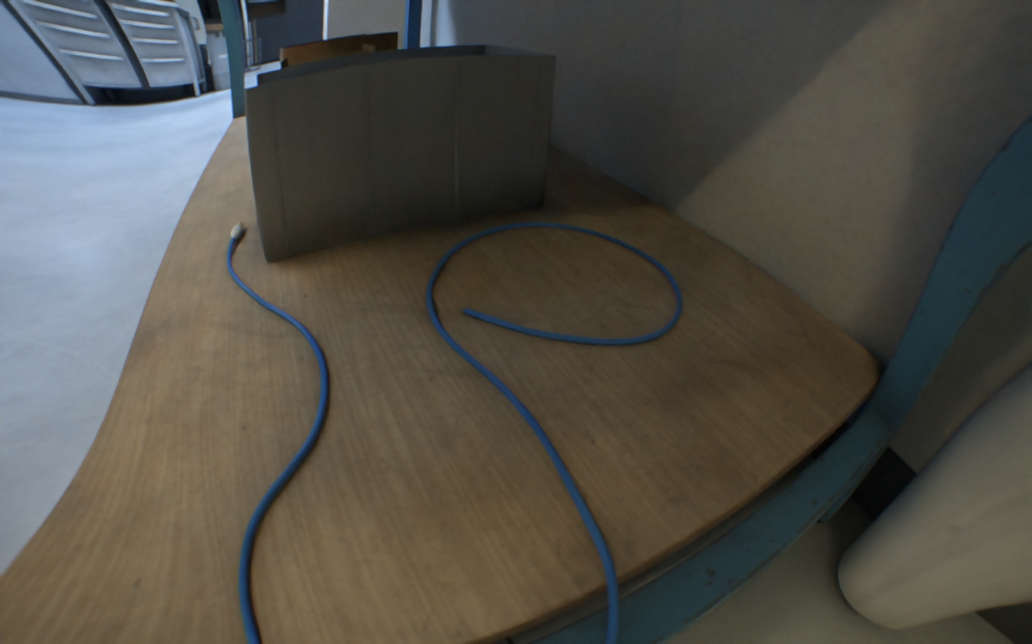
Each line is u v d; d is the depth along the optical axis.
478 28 1.101
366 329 0.383
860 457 0.318
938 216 0.326
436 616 0.200
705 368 0.374
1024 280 0.278
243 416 0.290
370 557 0.223
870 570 0.320
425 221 0.537
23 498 0.380
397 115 0.449
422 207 0.525
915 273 0.367
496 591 0.217
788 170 0.494
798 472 0.524
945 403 0.351
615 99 0.737
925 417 0.375
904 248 0.374
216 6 6.857
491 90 0.484
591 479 0.282
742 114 0.528
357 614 0.193
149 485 0.222
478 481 0.275
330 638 0.177
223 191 0.646
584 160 0.864
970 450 0.245
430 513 0.253
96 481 0.218
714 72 0.541
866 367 0.387
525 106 0.515
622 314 0.428
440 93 0.458
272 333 0.367
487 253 0.501
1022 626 0.328
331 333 0.375
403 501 0.257
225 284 0.423
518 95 0.502
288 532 0.225
